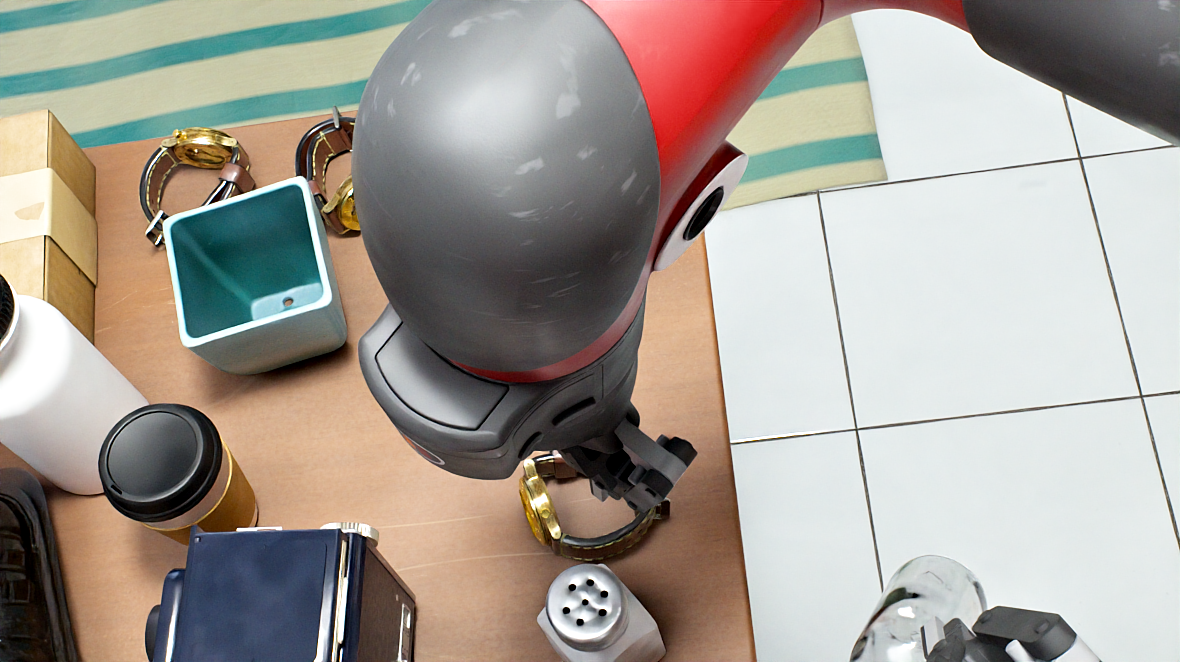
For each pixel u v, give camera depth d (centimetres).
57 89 199.0
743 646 80.6
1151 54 36.5
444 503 86.7
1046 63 39.8
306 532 71.0
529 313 42.0
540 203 39.0
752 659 80.3
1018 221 170.9
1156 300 164.4
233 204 87.2
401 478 87.7
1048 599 152.1
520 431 50.7
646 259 43.1
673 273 91.0
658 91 40.8
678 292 90.4
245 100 193.7
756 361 168.0
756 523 159.9
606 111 39.5
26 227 90.7
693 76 41.4
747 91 43.5
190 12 201.5
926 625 52.7
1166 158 171.7
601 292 42.3
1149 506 154.7
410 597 81.7
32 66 201.3
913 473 159.8
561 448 59.0
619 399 57.9
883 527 157.7
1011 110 177.3
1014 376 162.9
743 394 166.5
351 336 92.3
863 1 45.5
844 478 160.7
